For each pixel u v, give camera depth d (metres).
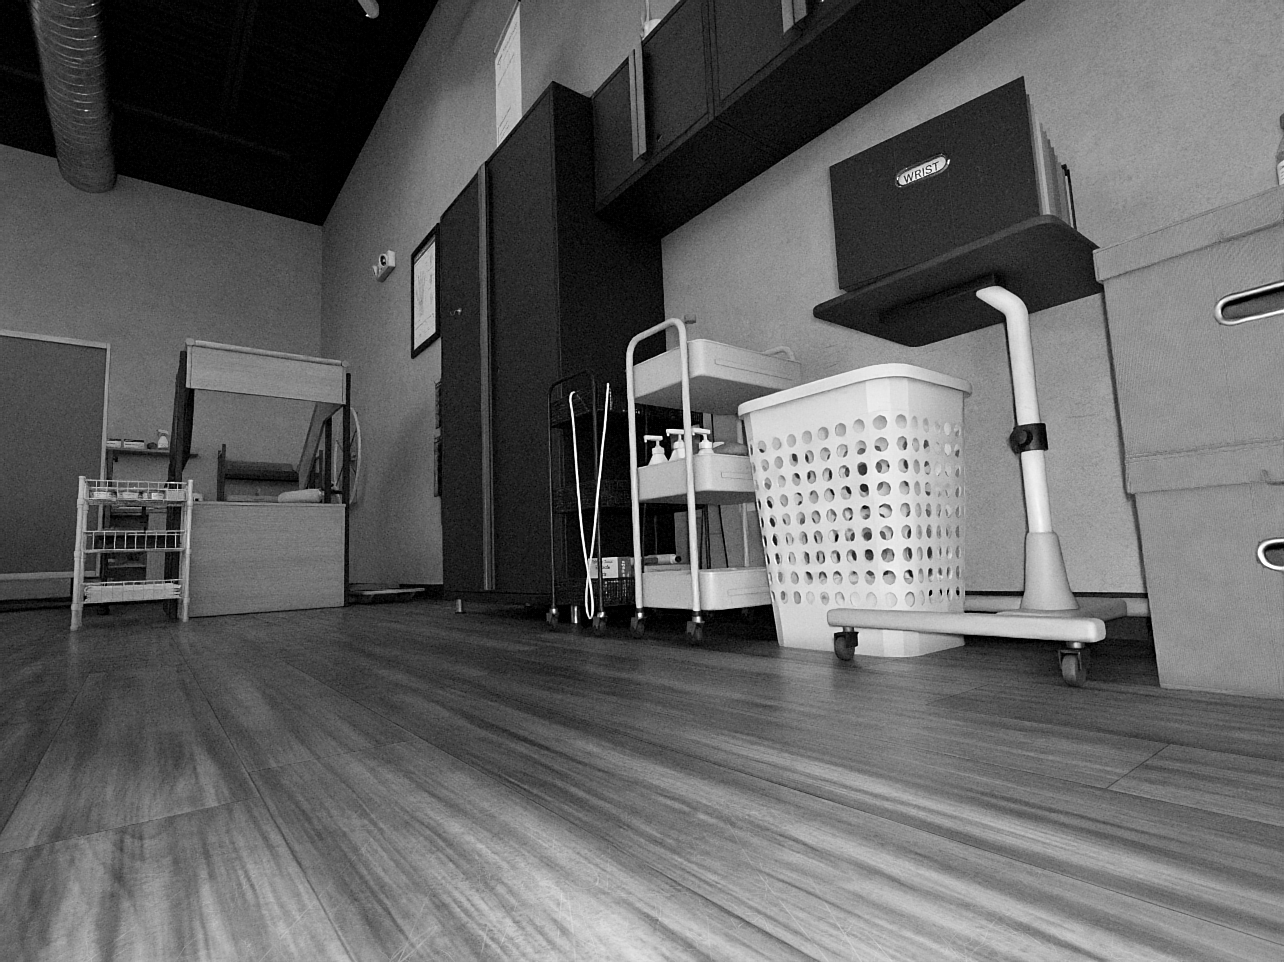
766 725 0.774
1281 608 0.792
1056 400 1.379
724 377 1.590
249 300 7.002
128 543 2.972
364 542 5.635
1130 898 0.368
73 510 4.194
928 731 0.720
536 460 2.225
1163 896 0.369
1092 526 1.319
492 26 3.829
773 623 1.911
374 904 0.396
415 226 4.835
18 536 4.029
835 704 0.865
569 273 2.181
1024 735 0.690
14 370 4.065
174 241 6.646
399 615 2.900
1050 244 1.050
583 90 2.975
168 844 0.499
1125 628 1.266
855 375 1.255
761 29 1.663
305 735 0.818
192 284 6.699
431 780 0.624
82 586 2.952
